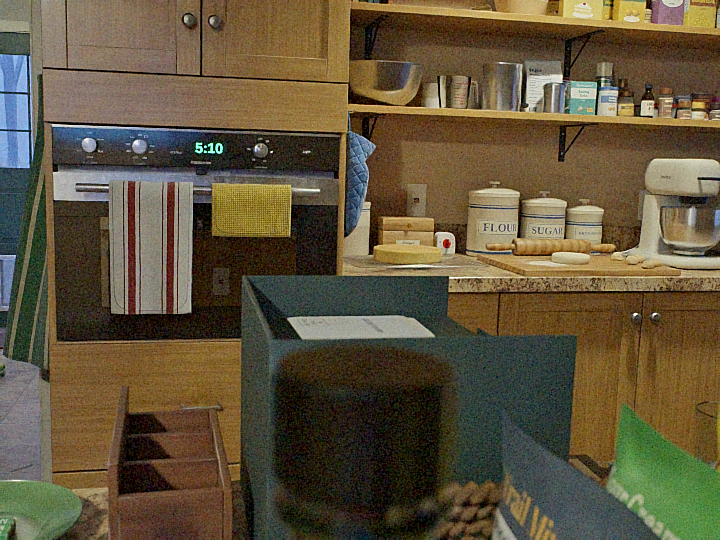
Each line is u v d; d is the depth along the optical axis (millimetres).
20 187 5441
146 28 1966
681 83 2952
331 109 2081
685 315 2393
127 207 1935
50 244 2003
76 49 1933
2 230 5460
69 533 649
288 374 133
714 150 3019
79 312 2020
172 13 1973
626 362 2366
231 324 2105
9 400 3961
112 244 1944
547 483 319
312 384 128
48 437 2641
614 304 2331
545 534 313
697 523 307
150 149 2001
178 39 1978
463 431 509
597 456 2398
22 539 626
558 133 2879
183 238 1974
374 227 2766
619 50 2884
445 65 2758
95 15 1937
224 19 1994
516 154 2857
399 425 127
